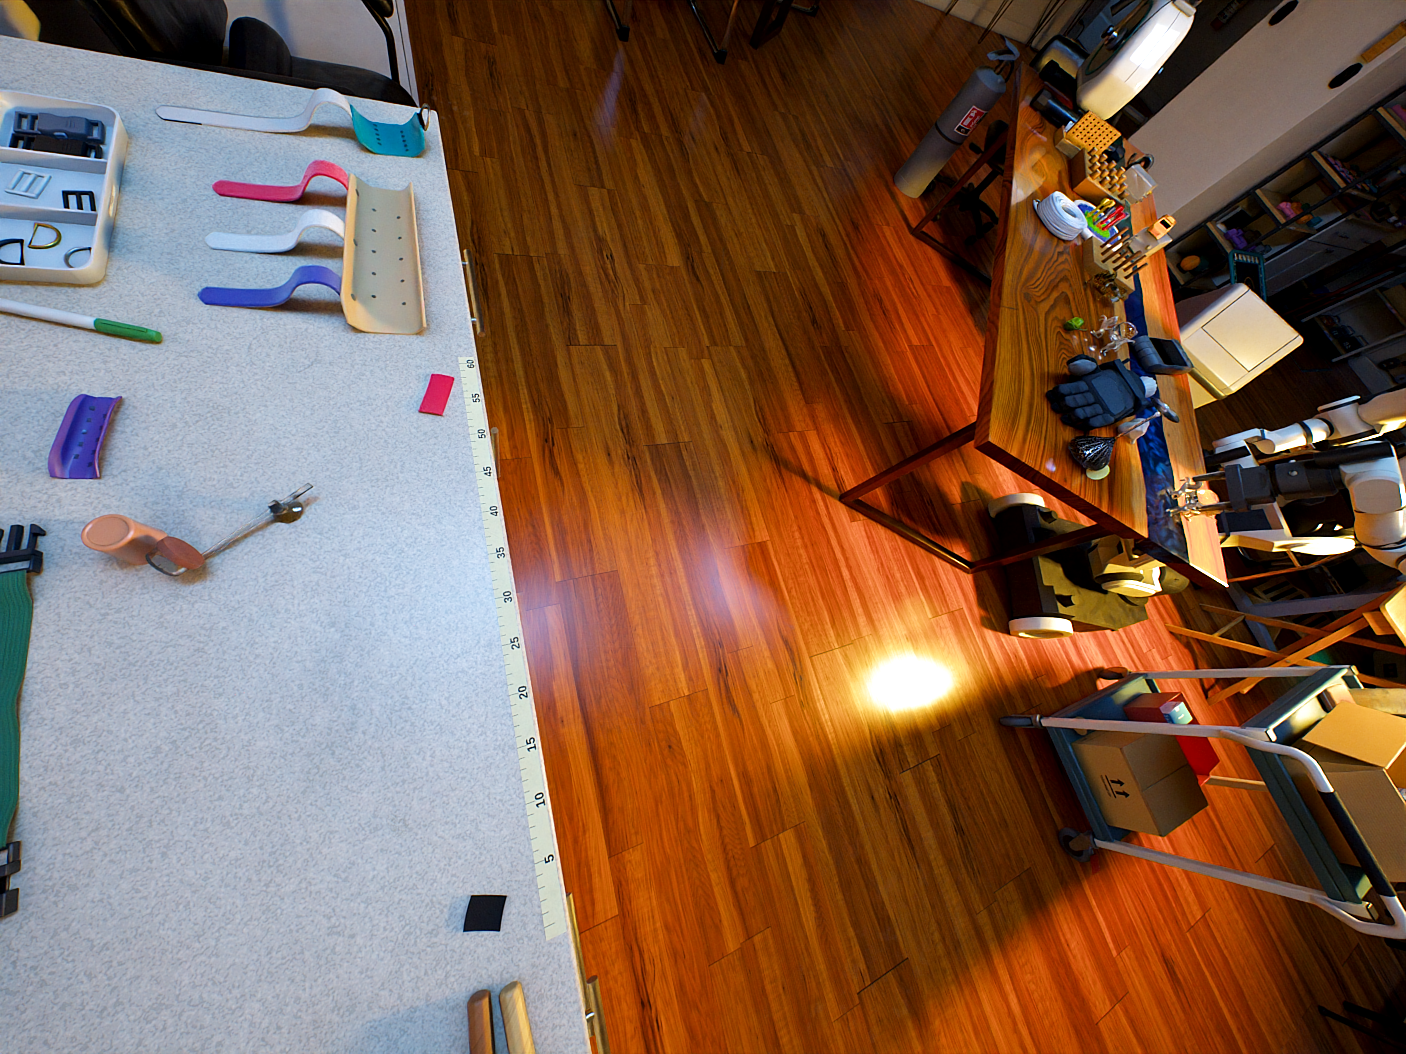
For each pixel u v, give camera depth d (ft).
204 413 1.544
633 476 5.292
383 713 1.414
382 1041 1.177
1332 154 10.388
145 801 1.192
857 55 11.349
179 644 1.320
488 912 1.326
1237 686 6.750
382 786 1.353
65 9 2.843
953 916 4.696
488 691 1.524
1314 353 14.474
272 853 1.232
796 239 7.889
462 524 1.683
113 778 1.188
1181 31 5.816
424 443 1.741
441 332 1.925
